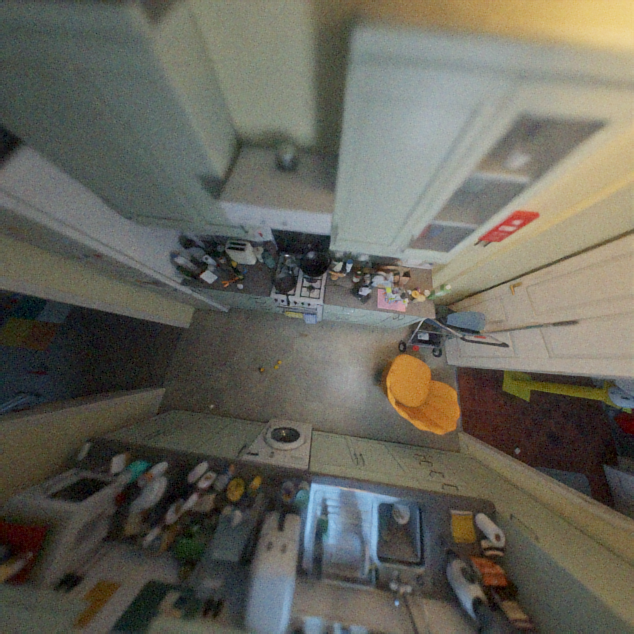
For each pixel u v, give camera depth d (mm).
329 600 930
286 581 788
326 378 2189
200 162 703
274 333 2353
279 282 1558
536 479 1288
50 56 471
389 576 1014
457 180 632
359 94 461
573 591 765
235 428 1700
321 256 1574
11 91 562
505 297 1580
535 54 366
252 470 1159
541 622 848
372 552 1044
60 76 507
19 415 1123
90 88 524
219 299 2027
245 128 782
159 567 966
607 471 1911
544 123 637
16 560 773
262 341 2319
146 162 728
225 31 546
